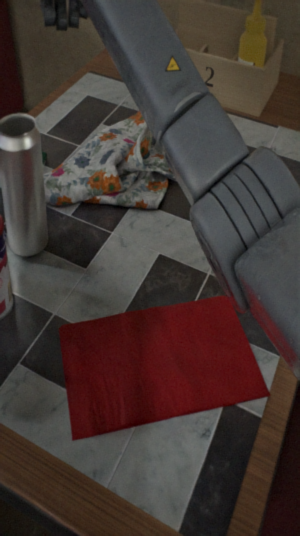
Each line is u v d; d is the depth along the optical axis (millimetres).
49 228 897
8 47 1670
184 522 564
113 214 928
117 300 785
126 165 952
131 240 881
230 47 1237
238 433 639
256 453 624
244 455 620
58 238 879
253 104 1182
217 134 602
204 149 602
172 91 637
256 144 1103
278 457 626
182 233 896
